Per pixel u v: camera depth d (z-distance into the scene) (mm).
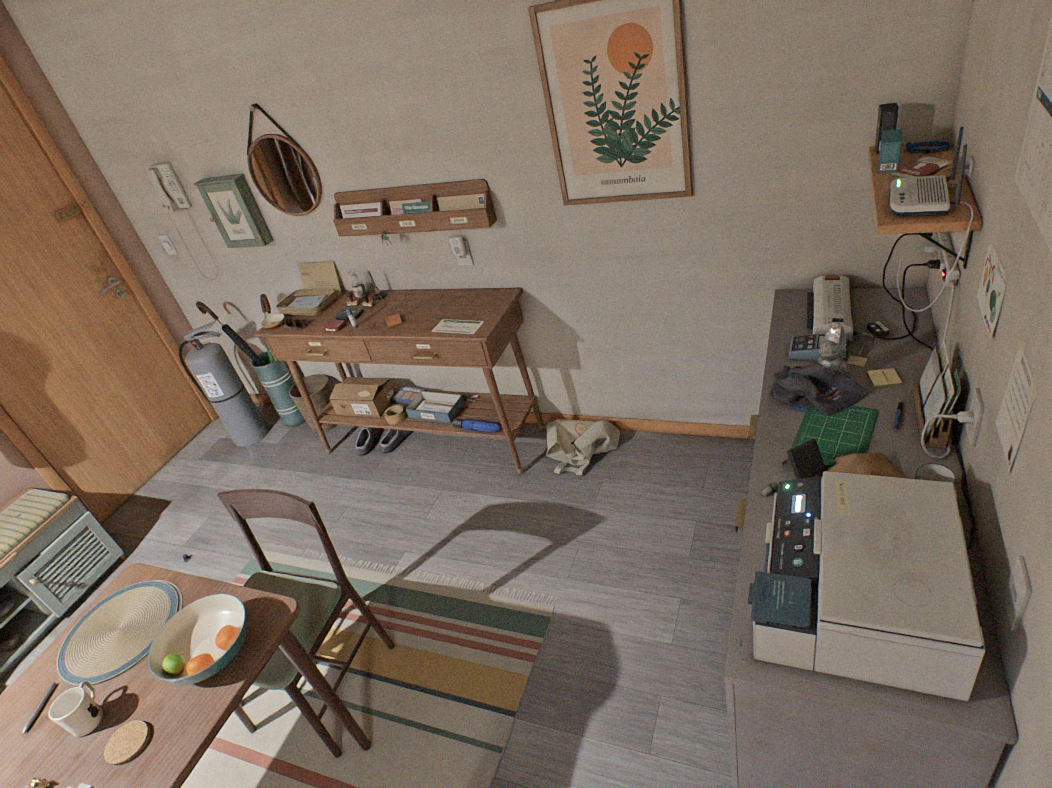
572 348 3048
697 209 2443
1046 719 1031
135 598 1926
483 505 3015
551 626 2427
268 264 3409
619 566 2580
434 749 2145
